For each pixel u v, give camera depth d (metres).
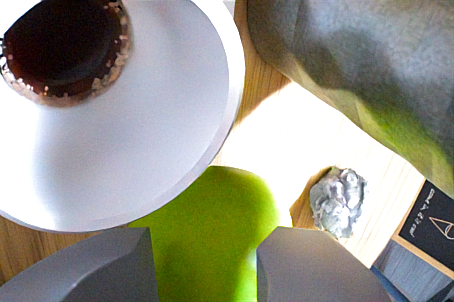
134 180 0.107
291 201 0.252
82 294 0.084
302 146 0.227
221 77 0.096
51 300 0.076
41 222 0.087
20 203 0.083
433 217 1.854
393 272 3.087
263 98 0.190
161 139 0.112
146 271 0.119
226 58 0.090
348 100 0.129
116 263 0.097
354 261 0.093
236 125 0.191
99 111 0.122
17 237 0.160
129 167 0.110
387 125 0.118
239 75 0.093
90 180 0.106
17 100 0.108
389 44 0.107
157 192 0.103
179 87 0.112
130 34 0.117
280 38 0.144
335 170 0.252
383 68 0.109
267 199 0.158
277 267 0.089
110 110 0.122
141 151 0.113
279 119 0.204
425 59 0.099
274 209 0.158
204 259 0.139
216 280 0.139
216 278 0.139
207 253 0.139
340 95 0.131
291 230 0.120
